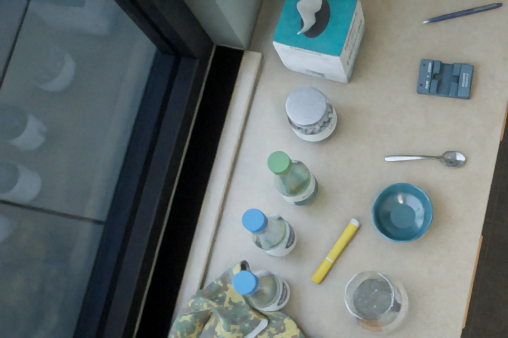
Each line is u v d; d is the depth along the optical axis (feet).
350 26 4.127
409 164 4.379
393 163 4.381
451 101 4.447
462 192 4.345
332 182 4.364
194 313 4.079
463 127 4.417
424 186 4.354
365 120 4.431
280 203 4.344
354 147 4.401
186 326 4.083
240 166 4.388
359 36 4.414
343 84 4.474
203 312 4.105
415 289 4.245
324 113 4.096
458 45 4.512
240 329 4.087
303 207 4.339
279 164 3.705
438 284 4.249
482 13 4.548
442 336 4.195
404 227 4.288
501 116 4.427
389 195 4.280
